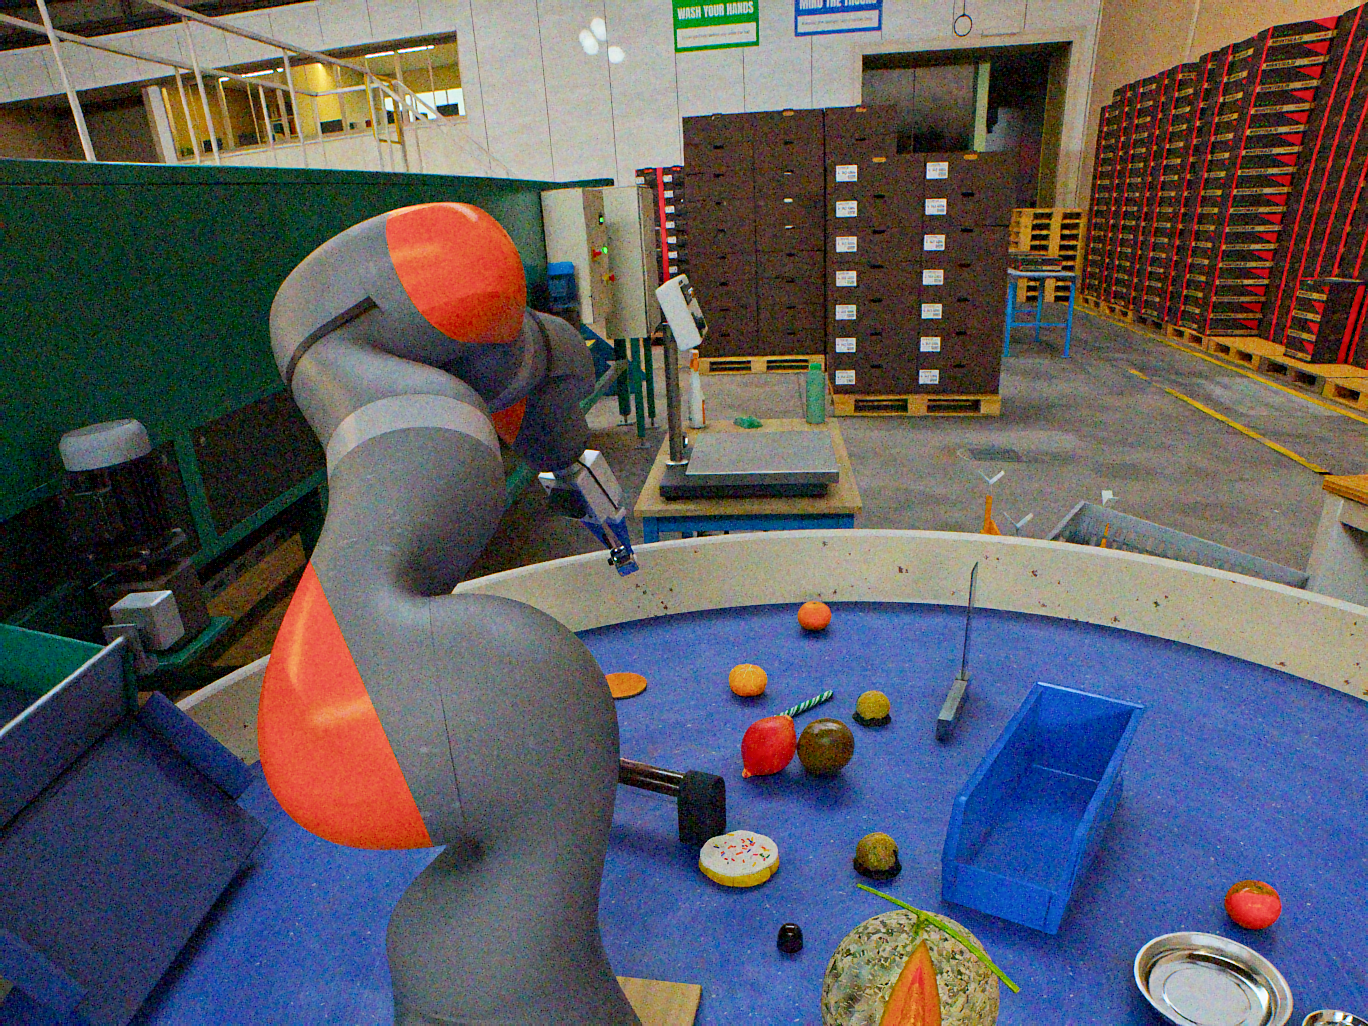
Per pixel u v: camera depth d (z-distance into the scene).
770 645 1.634
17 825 0.961
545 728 0.620
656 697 1.504
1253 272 8.703
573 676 0.631
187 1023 0.979
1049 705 1.205
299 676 0.616
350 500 0.669
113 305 1.452
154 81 16.966
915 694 1.453
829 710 1.429
